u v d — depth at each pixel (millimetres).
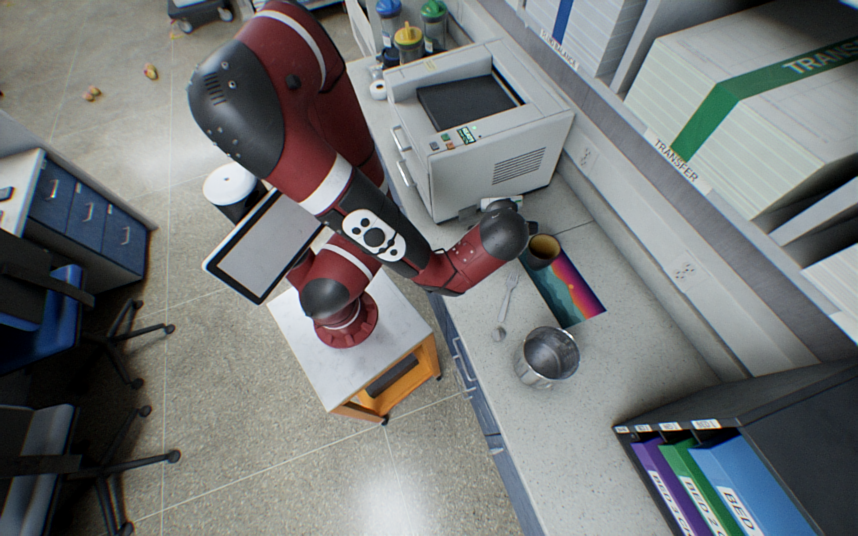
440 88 961
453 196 927
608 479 691
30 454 1181
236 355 1844
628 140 796
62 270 1558
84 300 1499
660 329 823
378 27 1439
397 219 478
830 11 349
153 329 1872
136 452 1655
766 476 423
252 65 337
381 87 1348
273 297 1993
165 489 1566
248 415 1688
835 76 305
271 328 1901
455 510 1427
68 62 3554
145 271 2170
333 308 701
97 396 1807
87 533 1511
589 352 812
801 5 359
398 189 1113
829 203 270
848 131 274
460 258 561
